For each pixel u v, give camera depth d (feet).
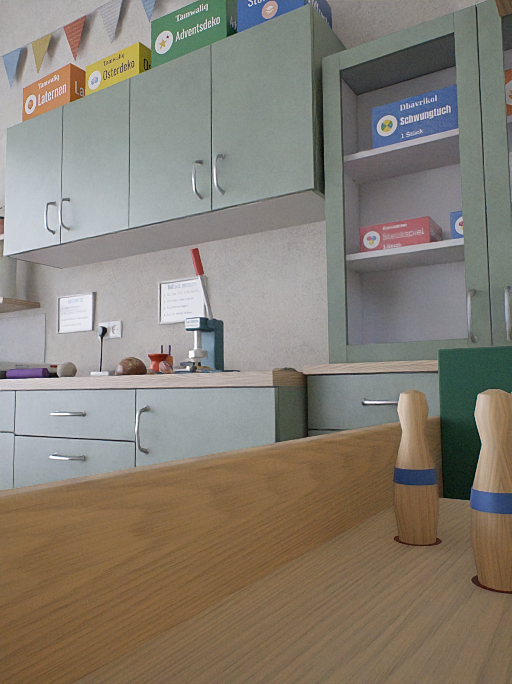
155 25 7.310
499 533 1.007
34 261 8.902
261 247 7.378
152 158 7.036
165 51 7.188
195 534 0.928
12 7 10.728
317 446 1.332
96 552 0.750
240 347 7.449
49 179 8.086
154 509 0.849
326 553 1.250
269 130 6.135
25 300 9.928
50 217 8.018
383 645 0.800
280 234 7.237
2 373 7.721
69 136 7.914
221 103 6.512
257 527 1.090
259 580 1.078
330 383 5.128
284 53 6.098
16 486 6.635
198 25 6.934
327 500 1.363
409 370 4.713
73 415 6.034
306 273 7.000
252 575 1.066
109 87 7.542
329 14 6.875
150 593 0.832
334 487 1.401
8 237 8.514
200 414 5.273
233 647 0.799
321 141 6.012
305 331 6.954
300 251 7.065
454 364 2.288
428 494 1.311
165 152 6.926
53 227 7.968
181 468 0.910
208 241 7.826
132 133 7.253
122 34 9.056
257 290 7.366
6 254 8.512
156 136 7.024
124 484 0.799
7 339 10.129
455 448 2.264
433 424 2.224
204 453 5.219
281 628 0.861
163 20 7.243
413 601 0.963
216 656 0.773
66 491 0.716
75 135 7.847
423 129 5.501
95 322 8.947
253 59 6.312
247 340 7.398
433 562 1.177
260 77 6.245
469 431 2.240
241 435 5.017
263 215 6.684
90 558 0.740
